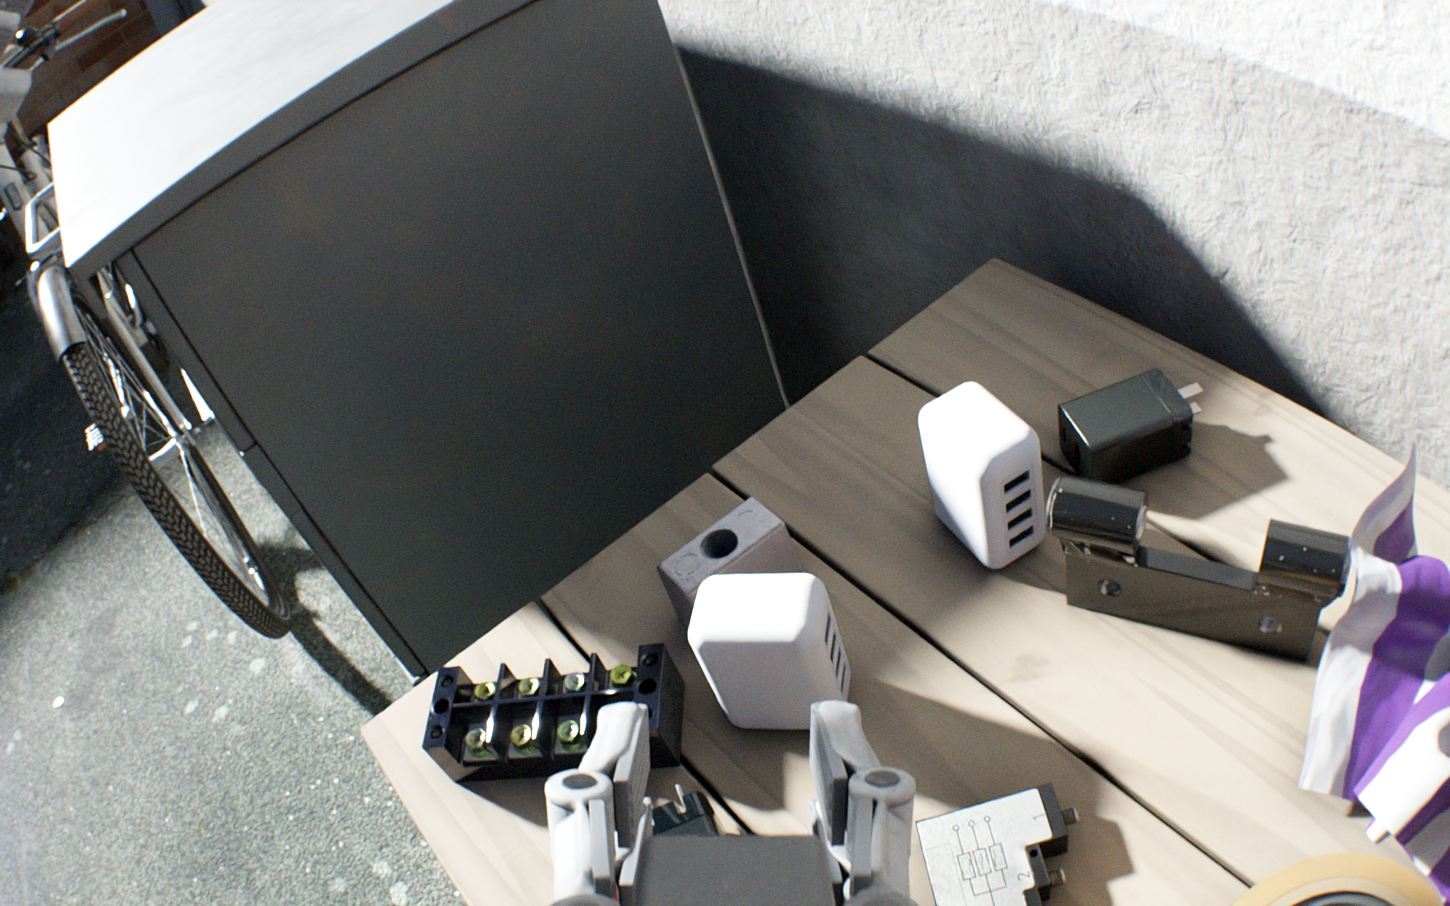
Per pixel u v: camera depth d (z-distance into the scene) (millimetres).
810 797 404
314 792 1457
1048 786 362
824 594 393
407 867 1331
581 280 672
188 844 1434
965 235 678
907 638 445
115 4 3760
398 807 1405
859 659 445
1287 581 351
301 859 1375
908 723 416
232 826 1443
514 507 721
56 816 1530
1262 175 447
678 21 796
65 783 1583
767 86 757
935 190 674
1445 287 383
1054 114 542
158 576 1922
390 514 661
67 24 1277
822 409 560
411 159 564
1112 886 343
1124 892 339
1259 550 423
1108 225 561
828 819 249
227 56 632
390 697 1555
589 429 730
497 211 613
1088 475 465
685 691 456
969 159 627
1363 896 260
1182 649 402
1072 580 421
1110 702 396
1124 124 504
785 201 842
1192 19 423
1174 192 504
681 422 780
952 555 470
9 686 1812
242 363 555
